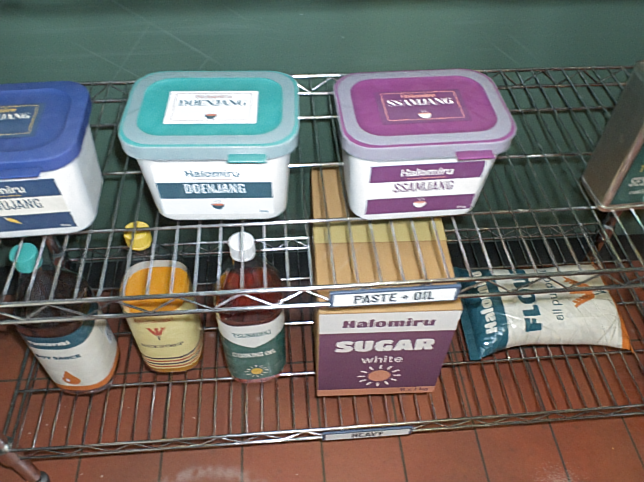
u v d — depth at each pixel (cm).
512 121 62.9
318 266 83.8
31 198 62.7
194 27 86.1
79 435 109.4
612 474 106.2
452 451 108.6
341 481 104.7
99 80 91.4
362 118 63.2
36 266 65.3
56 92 65.5
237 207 68.2
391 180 64.9
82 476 104.4
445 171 64.5
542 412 96.1
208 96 65.3
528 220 125.9
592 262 116.4
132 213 114.4
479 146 60.8
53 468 105.2
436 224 89.5
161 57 89.3
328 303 66.6
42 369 118.3
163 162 62.0
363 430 94.1
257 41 88.6
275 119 62.8
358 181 65.6
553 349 123.5
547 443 109.9
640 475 106.2
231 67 91.7
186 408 113.4
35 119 62.1
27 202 63.2
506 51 93.5
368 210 68.7
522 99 101.1
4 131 60.7
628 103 65.3
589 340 103.3
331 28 88.0
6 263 122.5
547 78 98.1
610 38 93.2
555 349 123.5
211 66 91.2
